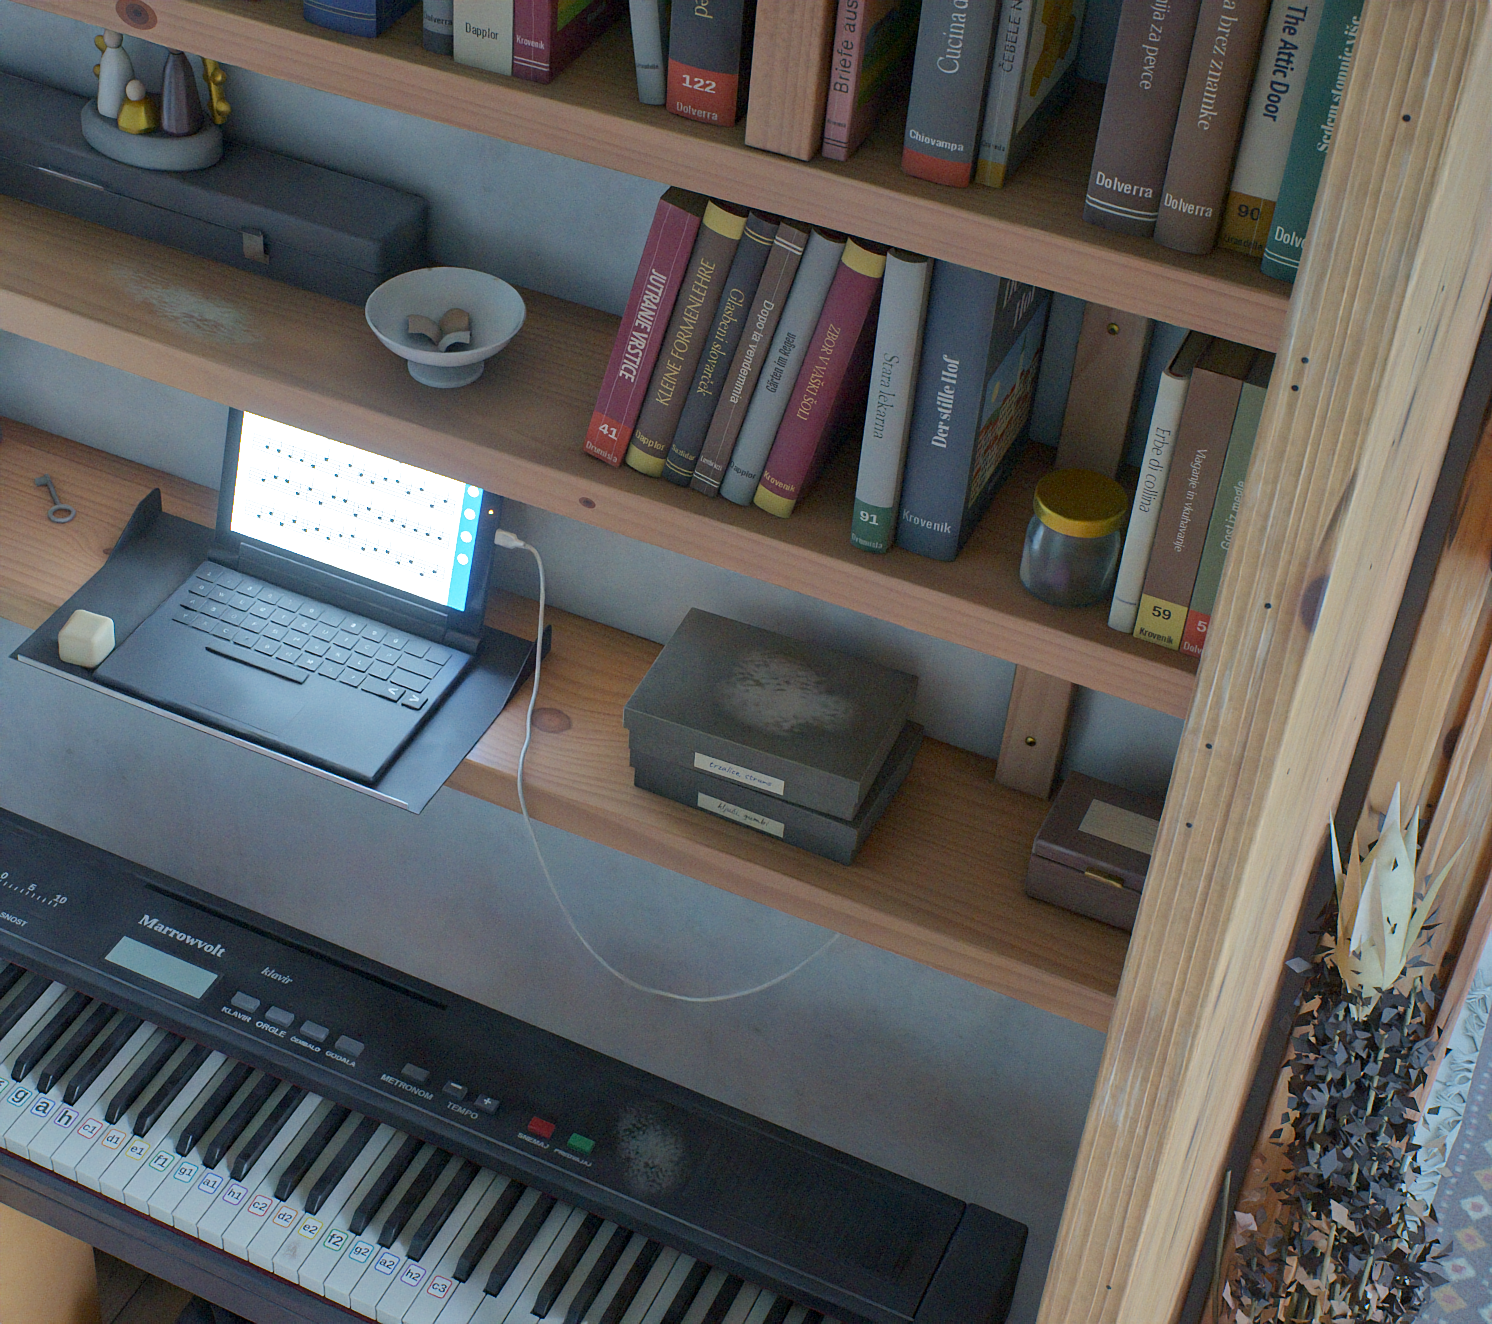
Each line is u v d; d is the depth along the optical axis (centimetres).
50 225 203.4
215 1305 235.8
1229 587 113.4
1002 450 175.9
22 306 196.1
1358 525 115.2
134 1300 289.7
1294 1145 194.6
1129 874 185.0
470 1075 217.1
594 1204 208.4
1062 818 189.0
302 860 251.6
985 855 194.4
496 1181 213.3
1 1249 235.1
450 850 240.3
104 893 232.2
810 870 192.8
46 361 228.6
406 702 204.6
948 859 193.9
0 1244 234.6
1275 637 113.8
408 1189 211.0
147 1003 222.7
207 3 172.1
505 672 209.3
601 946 238.0
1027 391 177.4
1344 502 108.4
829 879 192.1
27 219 204.0
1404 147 98.6
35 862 235.0
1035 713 195.1
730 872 194.8
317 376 188.6
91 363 226.0
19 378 231.5
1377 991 181.3
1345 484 107.9
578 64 166.6
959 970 189.3
